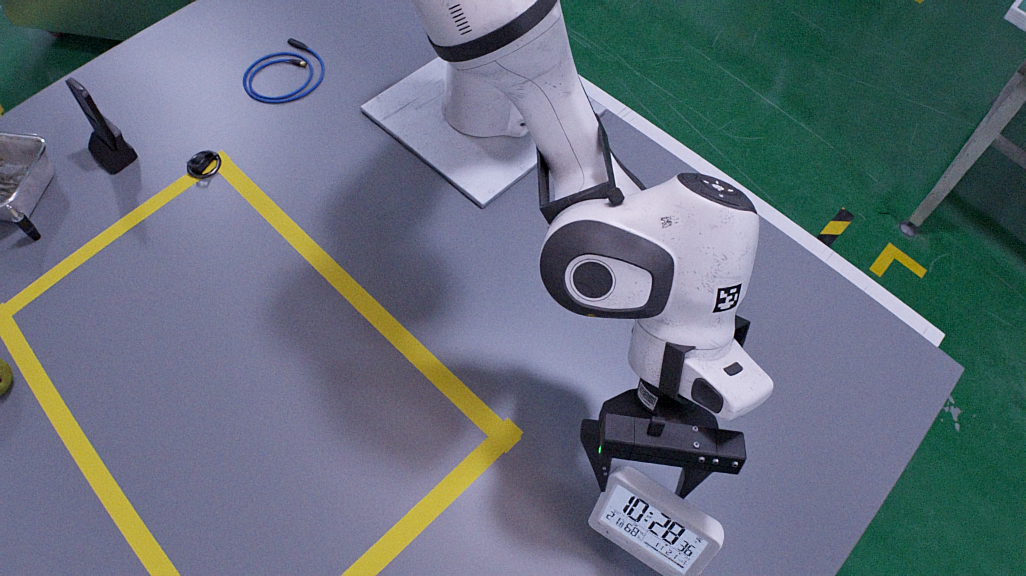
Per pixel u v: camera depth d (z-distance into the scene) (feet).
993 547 4.993
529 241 3.303
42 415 2.789
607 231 1.742
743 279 1.765
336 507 2.645
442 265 3.223
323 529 2.600
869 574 4.907
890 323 3.118
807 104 7.437
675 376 1.843
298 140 3.605
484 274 3.203
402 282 3.172
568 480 2.723
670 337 1.844
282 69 3.886
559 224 1.814
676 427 1.889
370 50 3.977
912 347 3.055
